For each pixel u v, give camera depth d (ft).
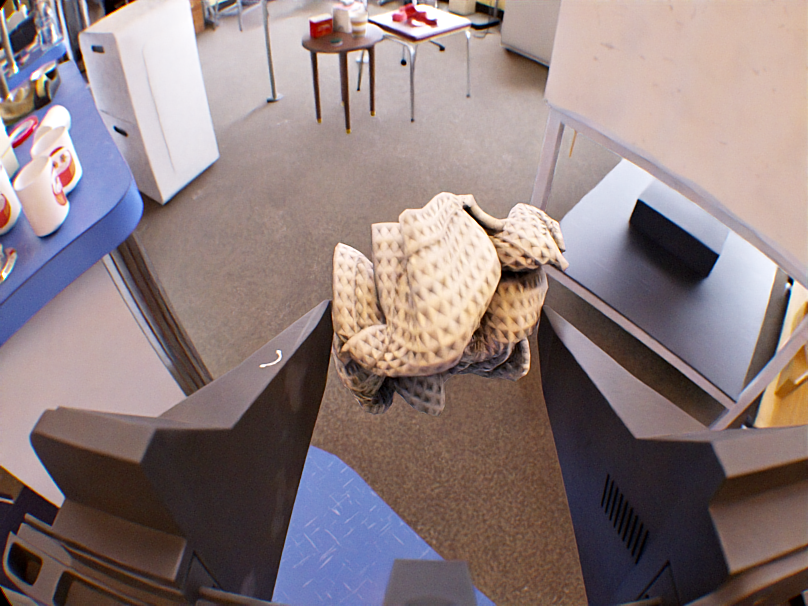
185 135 5.934
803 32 1.810
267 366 0.300
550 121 3.855
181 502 0.184
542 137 7.703
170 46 4.898
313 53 6.627
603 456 0.278
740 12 2.098
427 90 8.505
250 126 7.590
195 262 5.581
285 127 7.554
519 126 7.868
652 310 4.521
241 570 0.242
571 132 7.907
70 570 0.167
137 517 0.178
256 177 6.673
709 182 3.006
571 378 0.331
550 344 0.373
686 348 4.248
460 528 3.873
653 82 2.905
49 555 0.168
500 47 10.199
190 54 5.290
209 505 0.211
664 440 0.209
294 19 11.286
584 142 7.738
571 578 3.583
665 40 2.640
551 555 3.725
